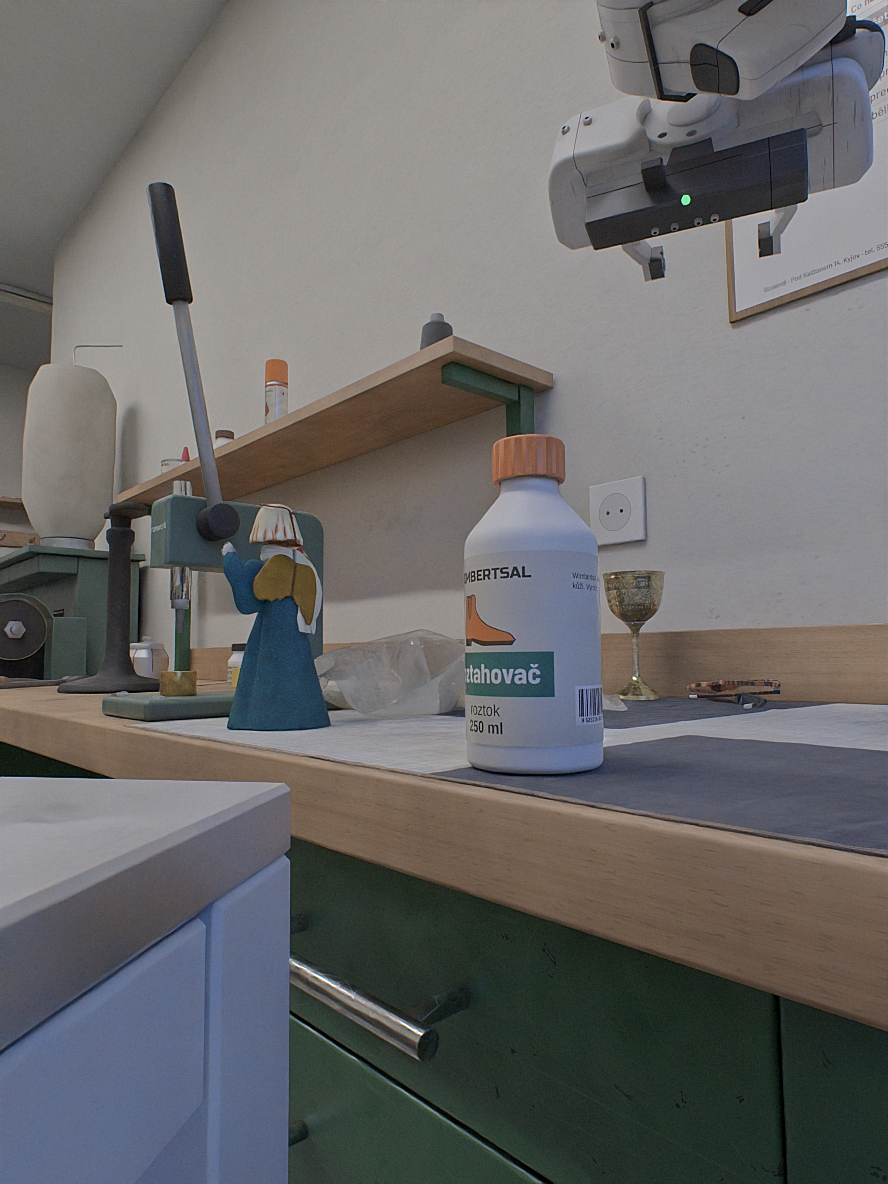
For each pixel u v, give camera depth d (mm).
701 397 912
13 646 1884
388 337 1392
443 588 1244
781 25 374
